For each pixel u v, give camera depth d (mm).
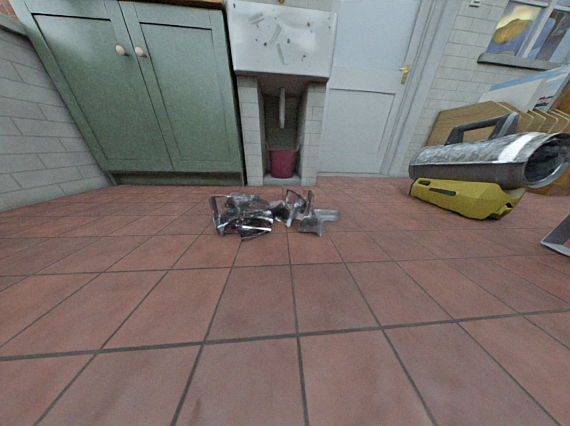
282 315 256
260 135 951
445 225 591
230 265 357
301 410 164
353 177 1517
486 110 1022
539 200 984
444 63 1170
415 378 189
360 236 494
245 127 890
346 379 187
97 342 213
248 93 814
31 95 644
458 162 674
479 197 607
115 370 187
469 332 239
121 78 708
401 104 1493
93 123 781
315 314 259
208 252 397
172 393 172
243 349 211
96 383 176
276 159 1031
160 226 512
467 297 298
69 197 742
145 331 227
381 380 187
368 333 234
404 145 1510
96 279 309
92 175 863
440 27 1153
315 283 318
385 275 344
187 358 200
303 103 980
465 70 1202
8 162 588
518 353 215
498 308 278
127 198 753
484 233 542
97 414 156
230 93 766
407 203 823
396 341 226
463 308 276
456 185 687
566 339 233
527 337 235
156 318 245
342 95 1438
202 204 709
